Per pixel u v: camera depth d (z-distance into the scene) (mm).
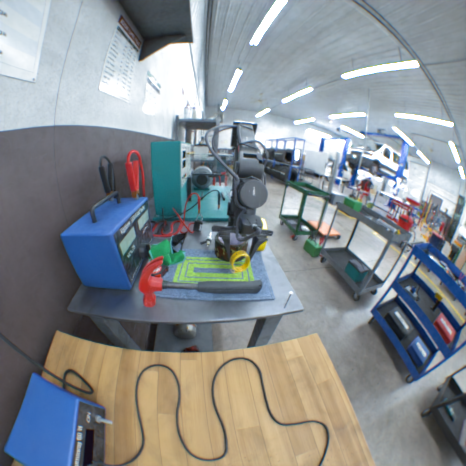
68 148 267
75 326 292
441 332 411
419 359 522
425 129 2996
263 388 204
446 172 4484
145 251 437
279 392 198
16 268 124
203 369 232
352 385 692
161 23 258
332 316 1295
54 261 257
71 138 266
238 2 868
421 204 7391
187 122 1604
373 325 1145
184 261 489
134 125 659
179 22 281
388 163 6578
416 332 811
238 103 9017
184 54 1204
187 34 397
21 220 144
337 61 2367
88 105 281
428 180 6367
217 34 2110
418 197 7573
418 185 7396
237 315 346
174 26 306
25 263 154
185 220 740
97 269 306
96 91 285
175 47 829
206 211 819
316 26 1221
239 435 128
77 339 206
